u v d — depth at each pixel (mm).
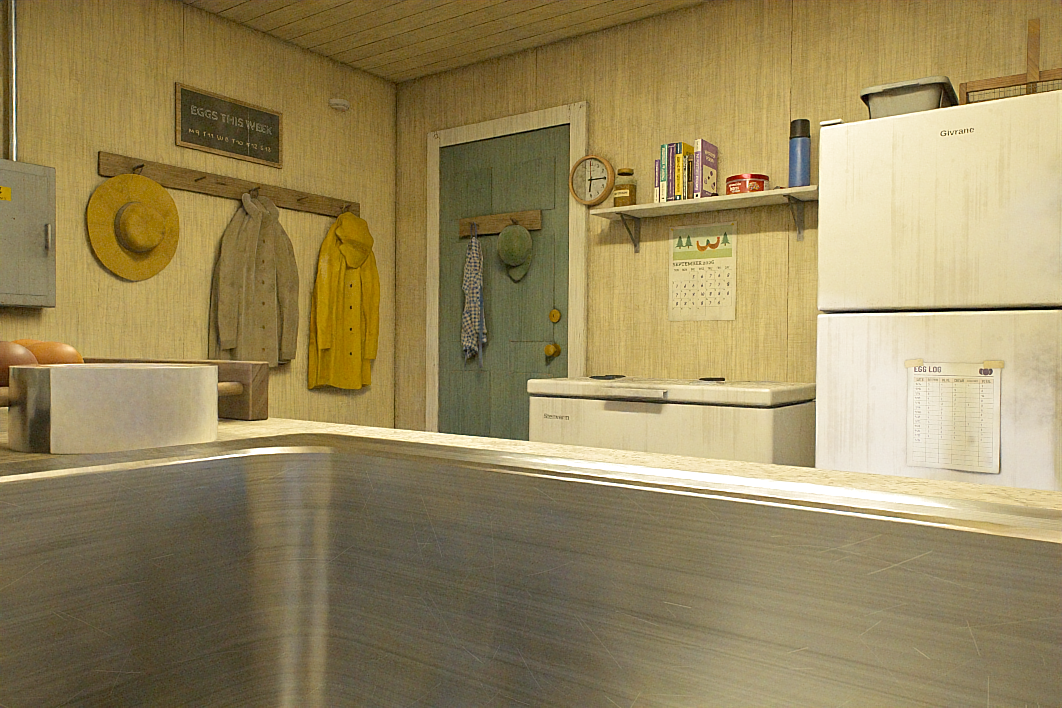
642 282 3486
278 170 3750
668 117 3411
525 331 3823
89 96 3062
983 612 275
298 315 3722
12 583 356
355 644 452
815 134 3054
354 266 3972
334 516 464
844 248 2269
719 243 3276
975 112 2080
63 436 444
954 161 2108
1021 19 2667
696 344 3340
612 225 3573
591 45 3633
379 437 538
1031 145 2009
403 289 4333
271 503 460
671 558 342
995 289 2055
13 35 2805
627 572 354
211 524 434
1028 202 2013
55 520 371
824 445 2304
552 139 3733
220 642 436
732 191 3061
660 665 343
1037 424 2004
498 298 3924
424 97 4235
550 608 377
